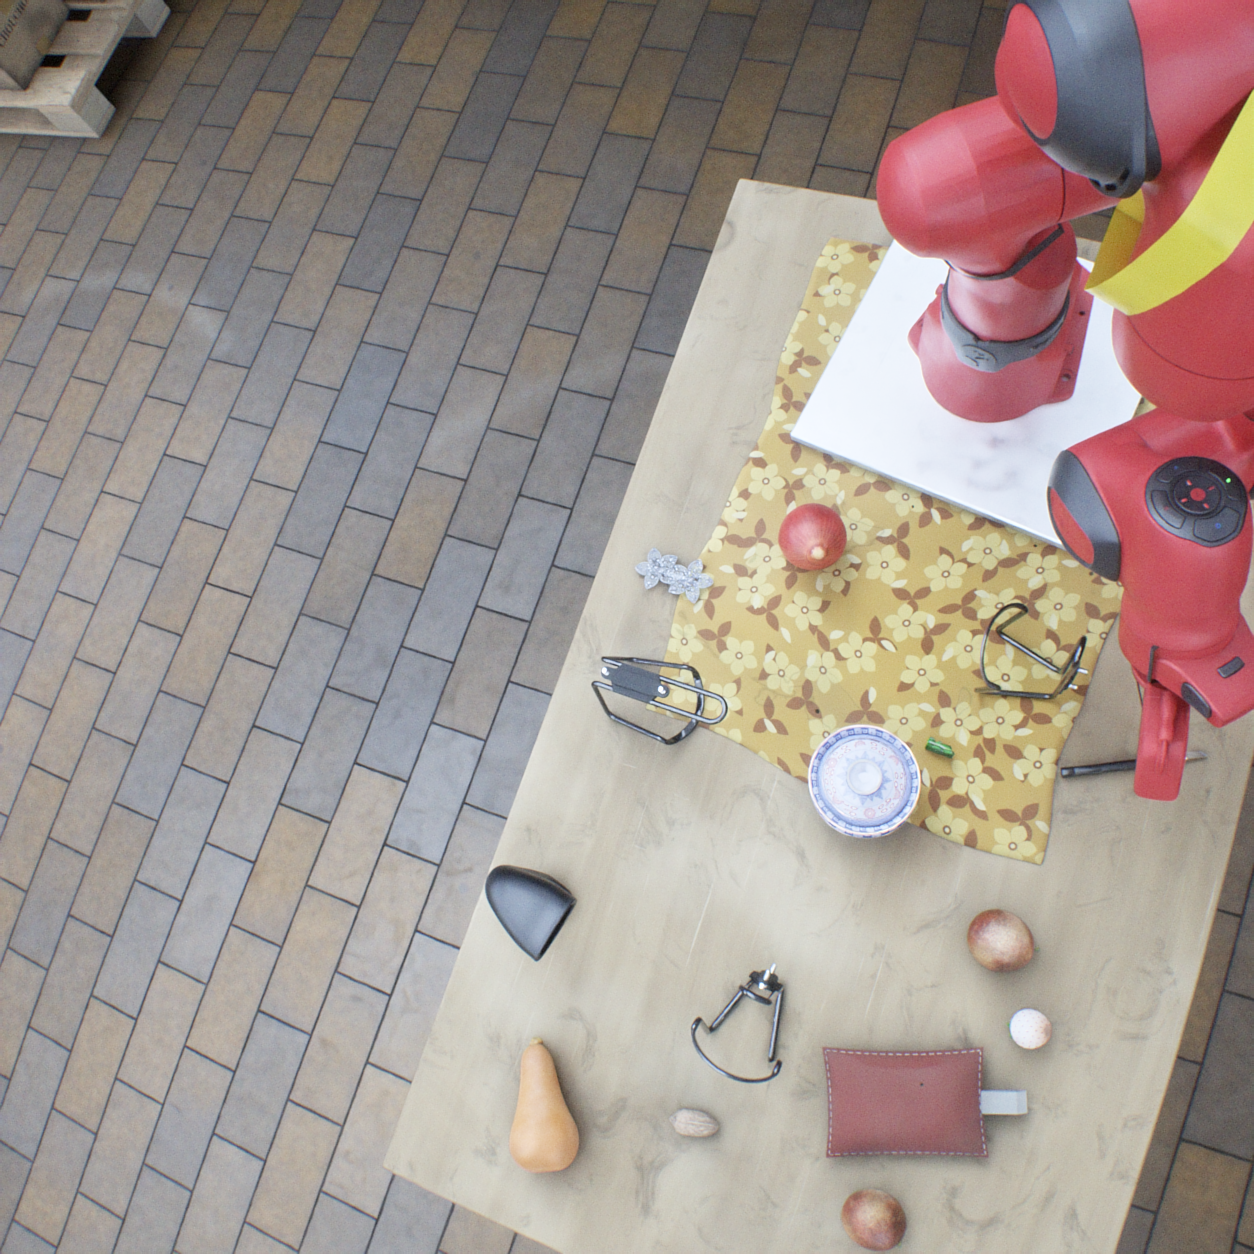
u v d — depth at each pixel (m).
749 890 1.045
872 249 1.204
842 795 0.971
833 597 1.105
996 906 0.991
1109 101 0.466
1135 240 0.593
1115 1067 0.929
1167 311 0.542
